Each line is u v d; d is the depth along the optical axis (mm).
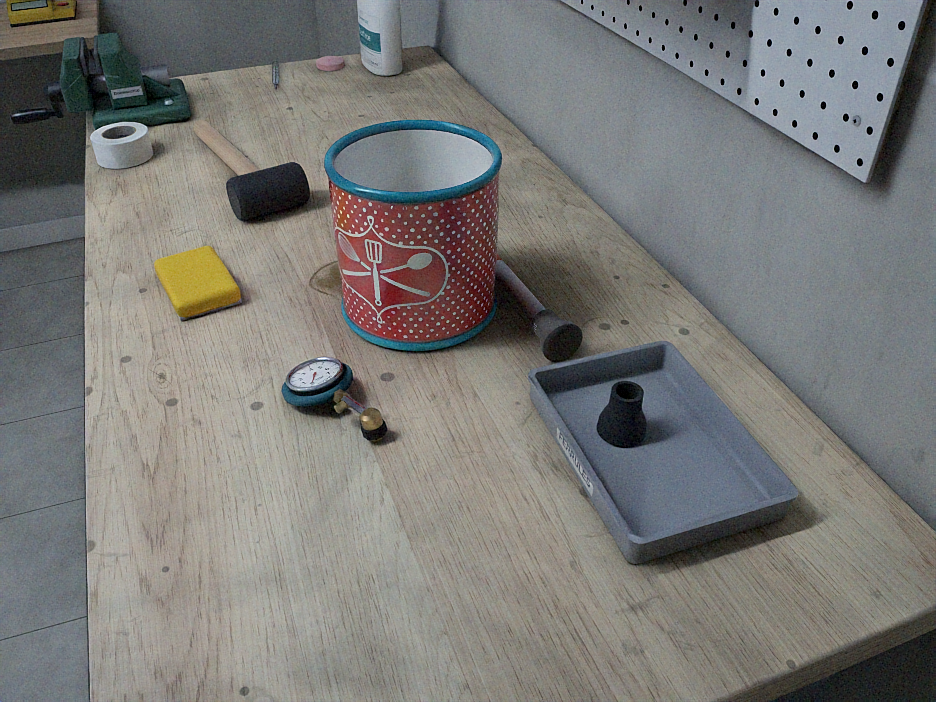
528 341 803
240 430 702
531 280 889
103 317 833
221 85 1358
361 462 673
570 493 647
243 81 1373
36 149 2506
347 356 783
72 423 2001
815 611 560
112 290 872
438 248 718
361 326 797
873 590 573
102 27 2373
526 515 629
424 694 513
